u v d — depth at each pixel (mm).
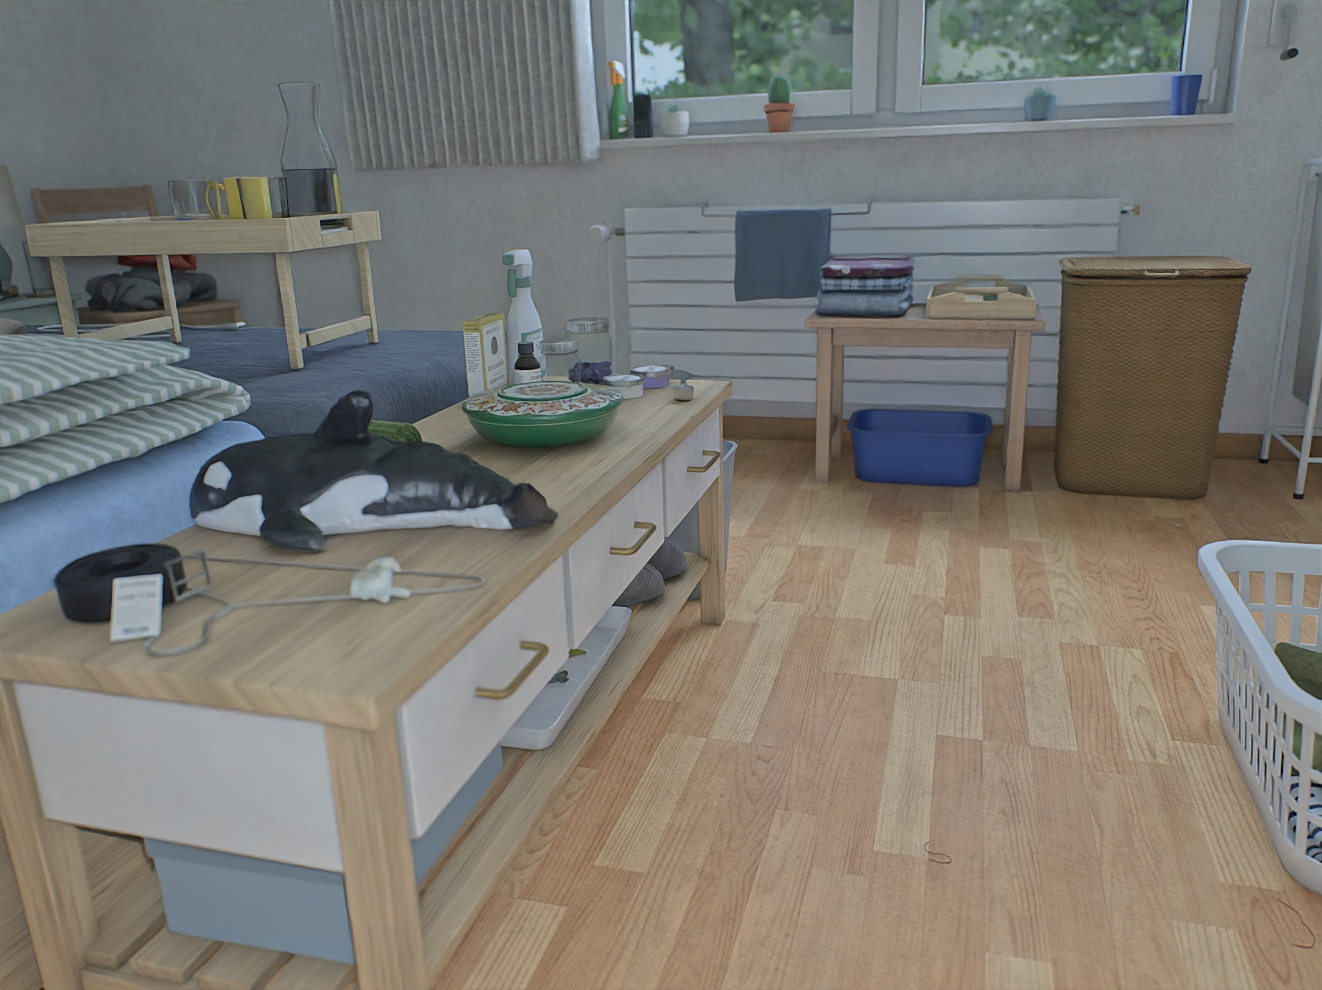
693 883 1229
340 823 797
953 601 2003
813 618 1947
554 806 1389
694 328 3152
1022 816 1335
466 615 878
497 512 1069
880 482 2768
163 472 1186
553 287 3324
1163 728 1532
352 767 777
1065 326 2584
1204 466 2528
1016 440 2613
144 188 3553
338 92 3339
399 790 812
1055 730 1536
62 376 1053
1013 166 2840
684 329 3241
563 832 1333
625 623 1557
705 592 1915
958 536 2354
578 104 3035
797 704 1634
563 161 3128
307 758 801
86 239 1733
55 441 1101
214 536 1097
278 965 948
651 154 3112
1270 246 2722
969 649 1802
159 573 898
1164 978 1064
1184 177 2732
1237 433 2871
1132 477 2572
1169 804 1351
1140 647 1789
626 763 1485
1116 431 2547
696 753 1505
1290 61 2592
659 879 1238
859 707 1619
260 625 869
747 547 2327
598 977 1089
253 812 834
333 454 1084
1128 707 1594
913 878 1225
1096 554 2219
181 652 822
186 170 3583
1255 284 2757
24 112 3303
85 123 3532
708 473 1748
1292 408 2818
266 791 823
